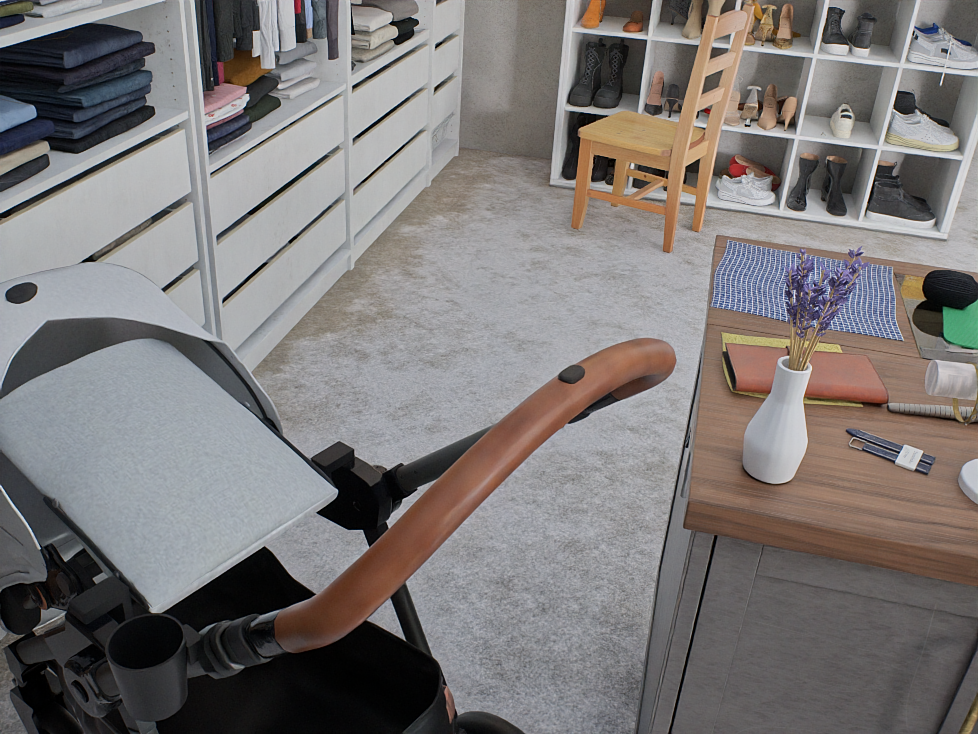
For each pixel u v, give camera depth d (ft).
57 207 6.166
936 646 3.448
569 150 15.512
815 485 3.449
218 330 8.662
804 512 3.308
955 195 13.409
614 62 14.320
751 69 14.561
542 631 6.718
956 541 3.213
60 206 6.194
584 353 10.261
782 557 3.407
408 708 4.951
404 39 12.700
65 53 6.174
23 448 4.070
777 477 3.405
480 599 6.959
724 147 15.235
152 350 4.691
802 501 3.362
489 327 10.660
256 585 5.450
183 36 7.195
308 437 8.618
